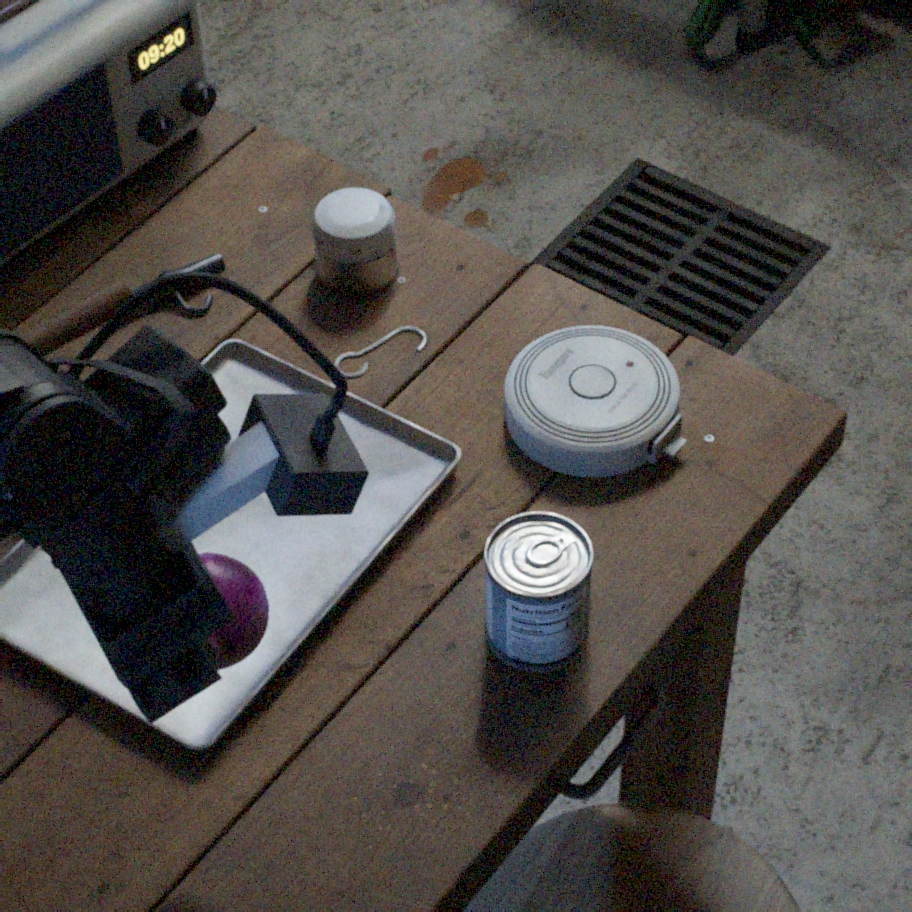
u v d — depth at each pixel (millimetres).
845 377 2554
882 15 3017
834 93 2905
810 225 2731
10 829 1290
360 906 1252
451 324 1569
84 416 1006
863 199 2762
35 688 1359
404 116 2888
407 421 1484
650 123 2870
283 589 1403
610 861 1624
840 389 2541
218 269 1597
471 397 1520
